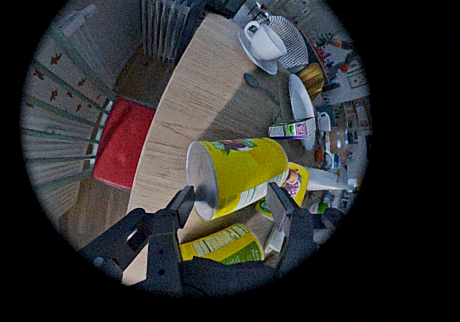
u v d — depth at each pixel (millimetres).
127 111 351
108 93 299
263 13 1371
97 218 502
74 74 265
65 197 295
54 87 195
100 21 316
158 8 403
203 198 77
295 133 126
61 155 288
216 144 90
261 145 99
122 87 773
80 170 448
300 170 125
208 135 147
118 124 332
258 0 1938
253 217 153
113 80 608
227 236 96
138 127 357
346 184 74
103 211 542
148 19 459
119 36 533
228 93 172
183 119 139
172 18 467
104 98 580
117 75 749
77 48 234
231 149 85
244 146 93
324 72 1047
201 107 150
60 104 245
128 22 526
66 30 148
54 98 209
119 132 329
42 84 144
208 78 163
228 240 89
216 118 156
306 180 115
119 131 330
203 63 165
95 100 470
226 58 187
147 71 869
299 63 423
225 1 1109
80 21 177
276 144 107
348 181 75
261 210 123
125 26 517
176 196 82
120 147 322
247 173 72
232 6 1150
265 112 201
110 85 596
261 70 227
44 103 107
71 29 164
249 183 70
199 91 153
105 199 575
